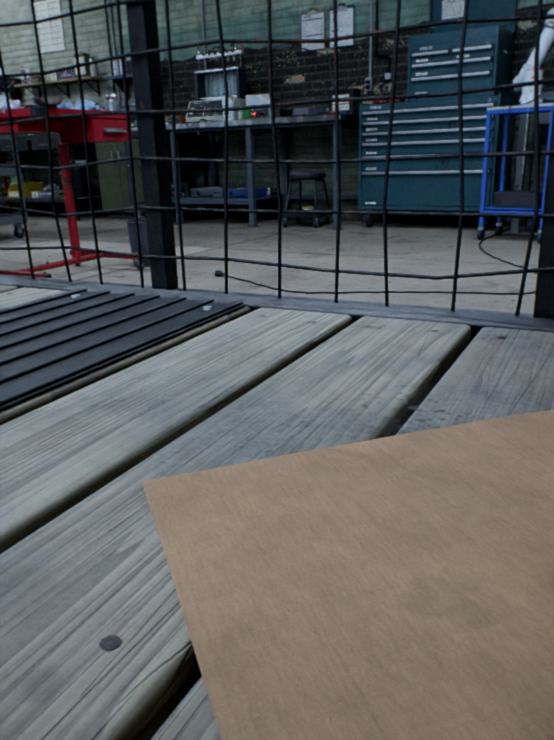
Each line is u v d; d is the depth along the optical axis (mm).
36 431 481
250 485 388
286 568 310
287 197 5790
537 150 697
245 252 4477
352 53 5731
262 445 445
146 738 245
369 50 5629
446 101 4953
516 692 236
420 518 348
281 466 408
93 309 843
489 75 4768
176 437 485
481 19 689
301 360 621
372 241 4789
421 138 5126
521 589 290
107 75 7208
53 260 4405
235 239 5158
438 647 259
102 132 3501
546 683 240
